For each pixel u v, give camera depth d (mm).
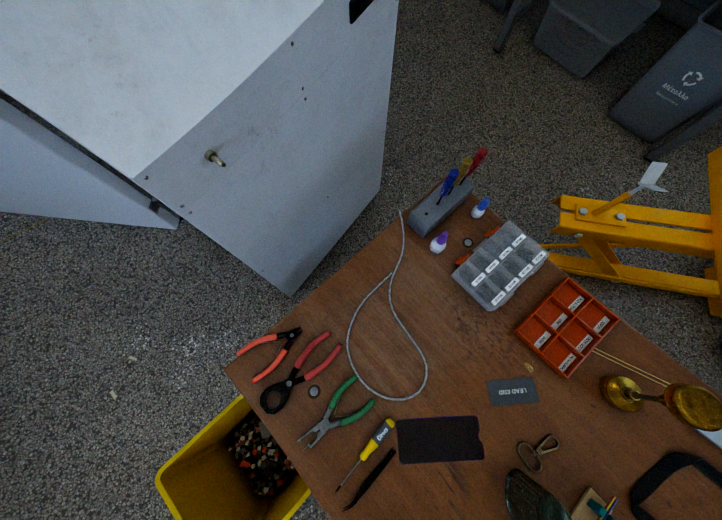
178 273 1410
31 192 1154
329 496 574
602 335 649
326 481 579
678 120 1514
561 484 590
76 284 1388
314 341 633
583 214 1000
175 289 1390
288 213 854
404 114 1682
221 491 972
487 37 1830
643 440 615
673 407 506
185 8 524
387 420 593
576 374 641
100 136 457
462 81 1748
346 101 768
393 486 580
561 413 621
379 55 777
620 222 998
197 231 1467
